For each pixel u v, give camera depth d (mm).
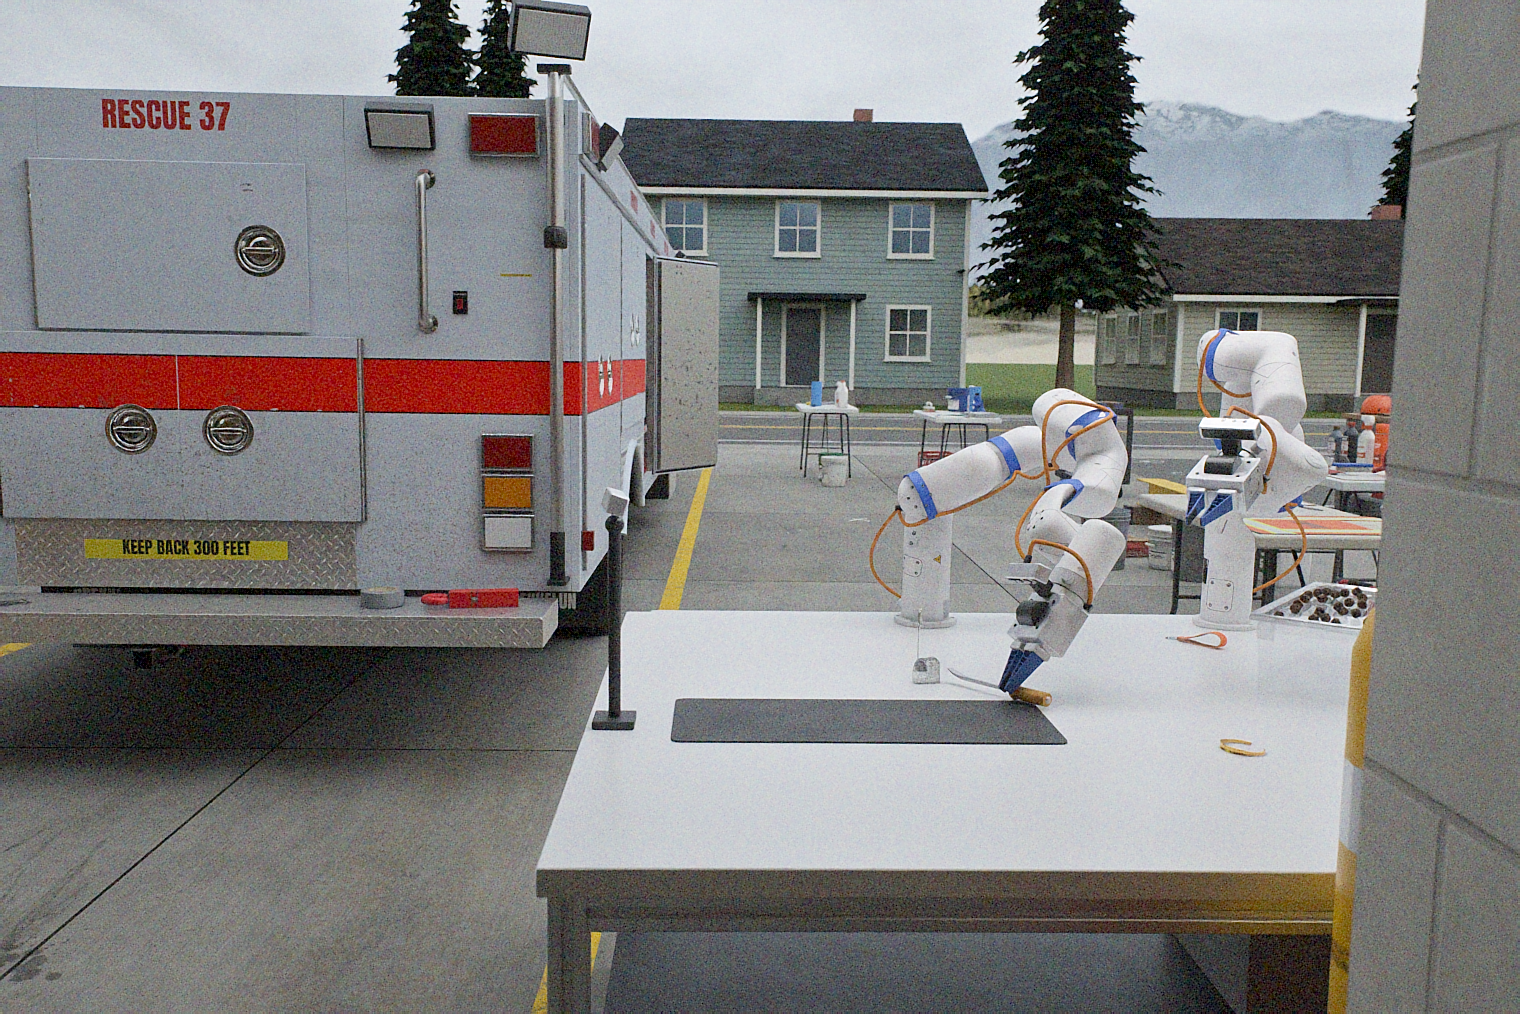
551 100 3680
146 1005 2492
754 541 8713
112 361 3835
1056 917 1337
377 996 2531
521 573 3943
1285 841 1405
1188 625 2536
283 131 3769
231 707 4535
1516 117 719
